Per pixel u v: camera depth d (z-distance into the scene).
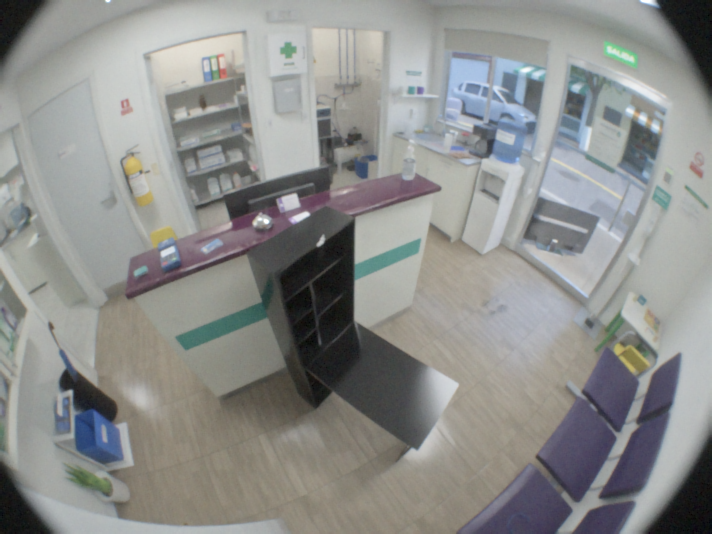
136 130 1.579
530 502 0.688
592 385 1.054
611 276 1.705
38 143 1.018
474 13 1.797
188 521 0.890
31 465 0.332
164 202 2.051
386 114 2.726
